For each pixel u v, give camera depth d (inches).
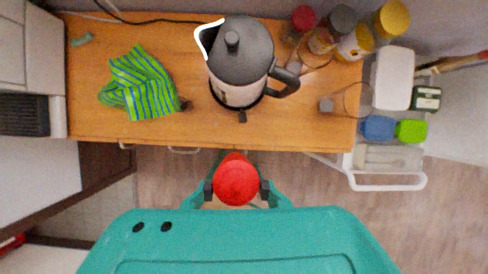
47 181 23.87
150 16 15.82
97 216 50.67
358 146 21.47
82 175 30.07
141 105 15.24
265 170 51.11
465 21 13.46
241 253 3.24
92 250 3.11
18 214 19.93
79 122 16.77
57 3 14.45
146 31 15.99
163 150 48.99
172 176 50.08
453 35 15.84
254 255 3.21
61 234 50.94
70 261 43.09
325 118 17.91
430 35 16.49
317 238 3.56
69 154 27.61
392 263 2.80
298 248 3.34
